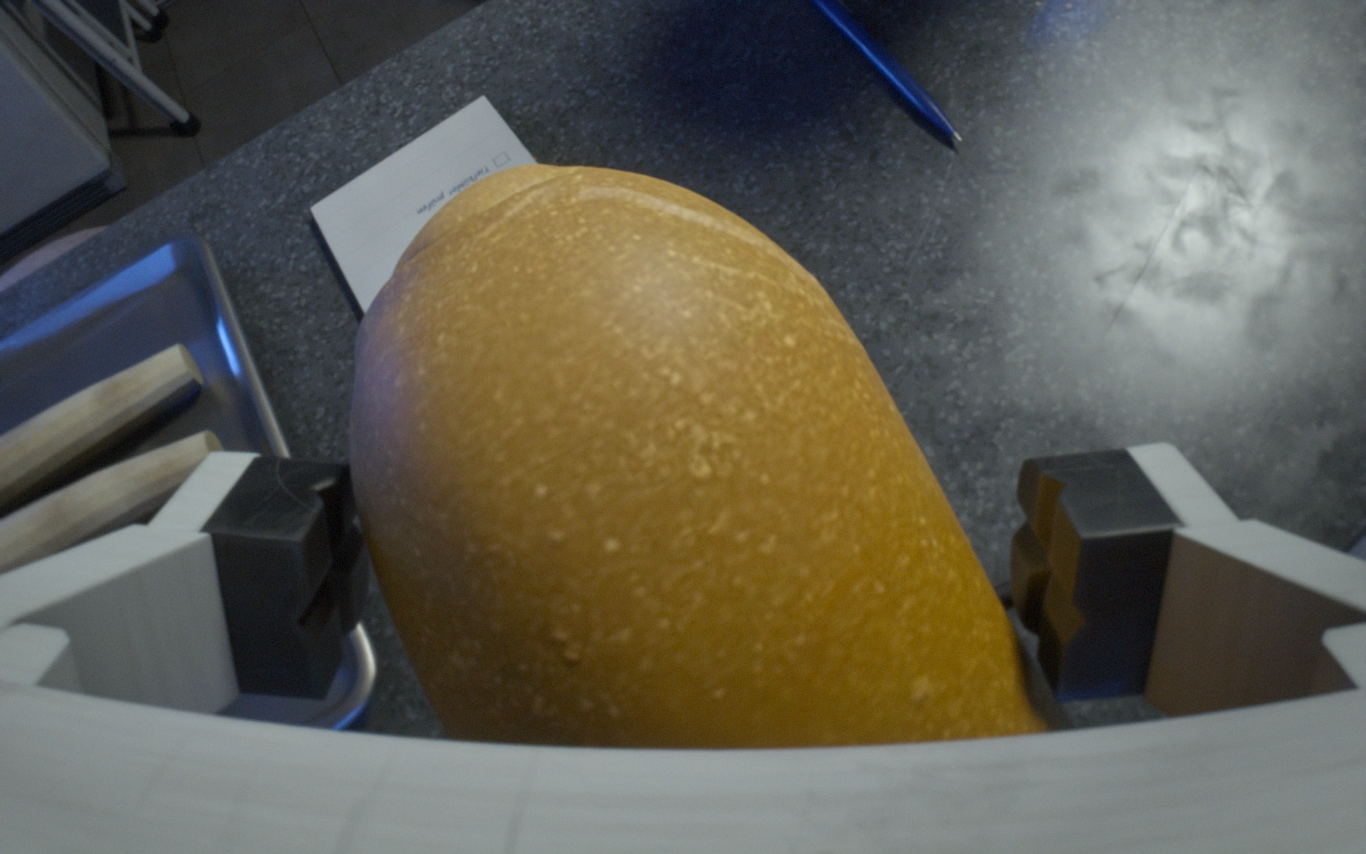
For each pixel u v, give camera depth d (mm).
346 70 2013
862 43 505
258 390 449
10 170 1782
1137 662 80
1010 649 84
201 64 2156
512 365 82
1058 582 86
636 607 73
